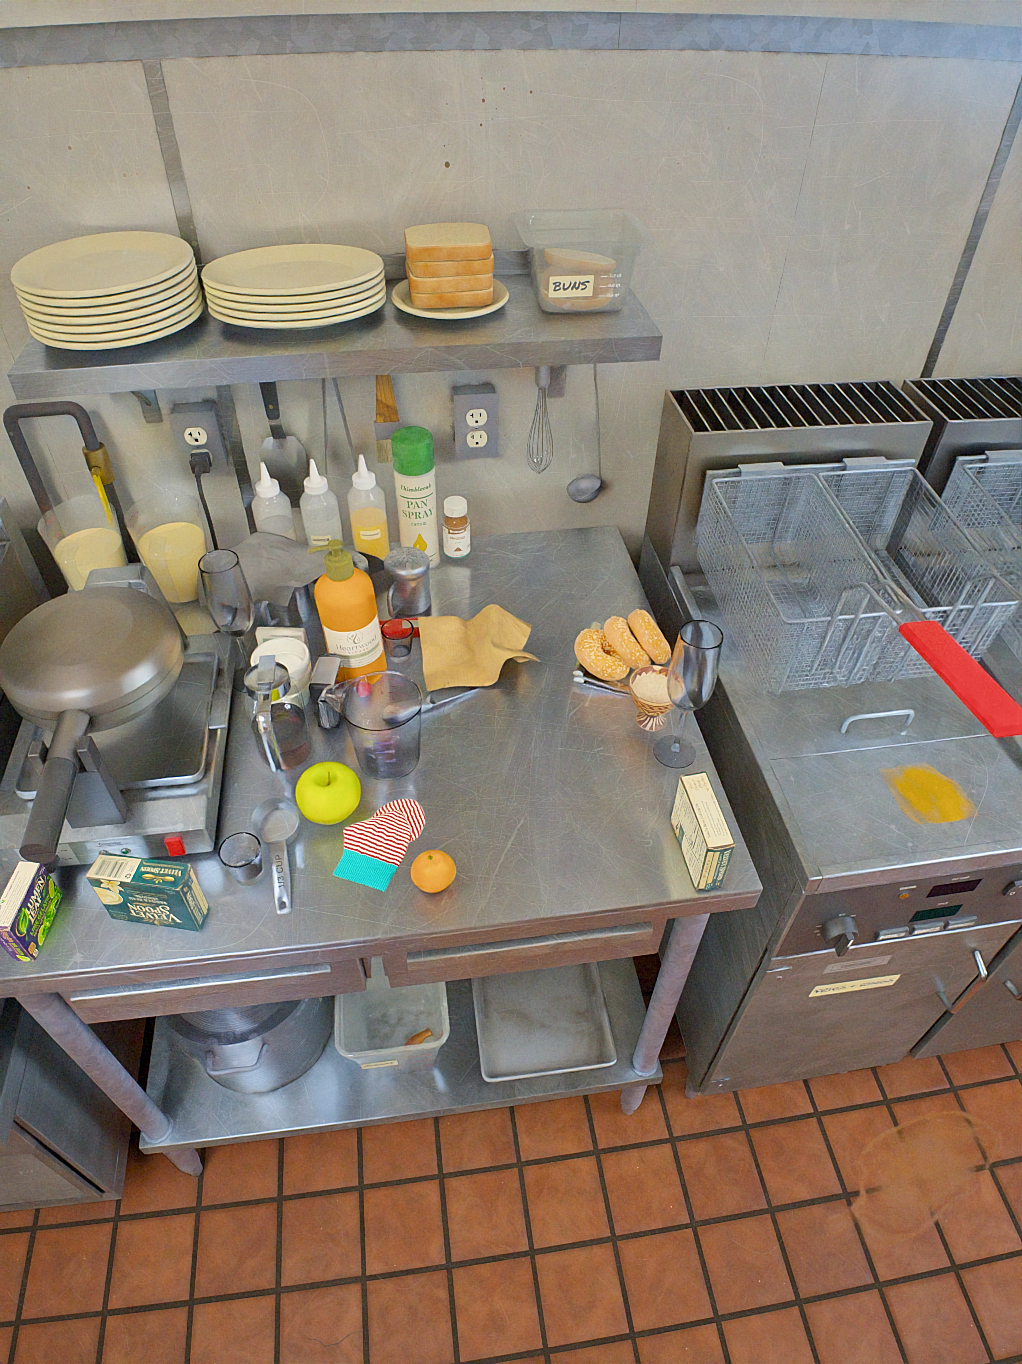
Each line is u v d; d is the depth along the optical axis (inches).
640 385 56.41
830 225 50.54
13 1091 44.73
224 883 39.40
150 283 39.73
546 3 38.43
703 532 53.46
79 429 51.15
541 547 58.35
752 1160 63.51
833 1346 55.02
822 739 46.28
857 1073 68.18
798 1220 60.55
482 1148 63.99
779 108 45.56
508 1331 55.66
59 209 43.94
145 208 44.61
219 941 37.31
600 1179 62.58
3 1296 56.10
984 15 40.92
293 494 57.14
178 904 35.94
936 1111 66.00
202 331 43.75
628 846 41.20
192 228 45.63
